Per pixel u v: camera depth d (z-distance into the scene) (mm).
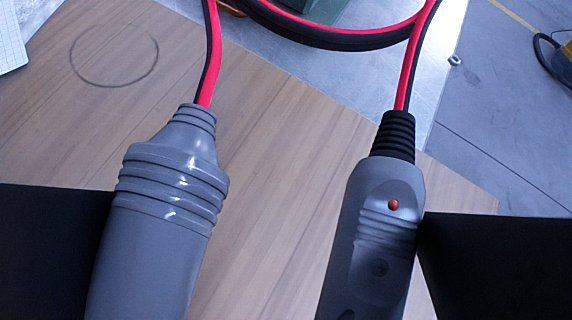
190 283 89
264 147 239
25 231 57
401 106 113
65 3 254
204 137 97
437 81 464
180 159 88
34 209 60
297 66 417
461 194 260
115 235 84
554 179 1636
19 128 205
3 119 204
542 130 1772
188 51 259
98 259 84
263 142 240
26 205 57
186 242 87
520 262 59
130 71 241
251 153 235
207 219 92
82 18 252
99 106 224
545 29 2298
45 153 203
